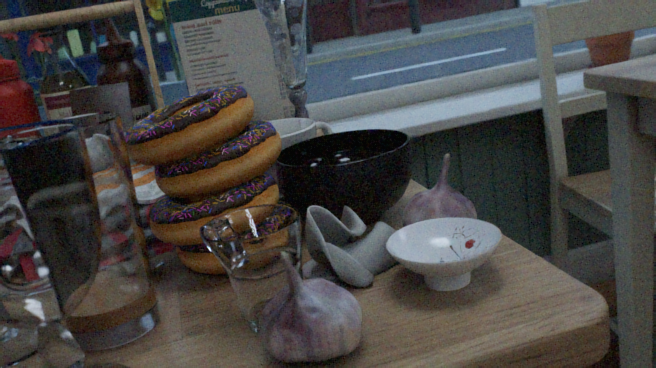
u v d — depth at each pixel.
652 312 1.153
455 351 0.342
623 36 1.568
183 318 0.432
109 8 0.786
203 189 0.462
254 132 0.478
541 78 1.443
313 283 0.355
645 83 0.930
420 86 1.687
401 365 0.338
